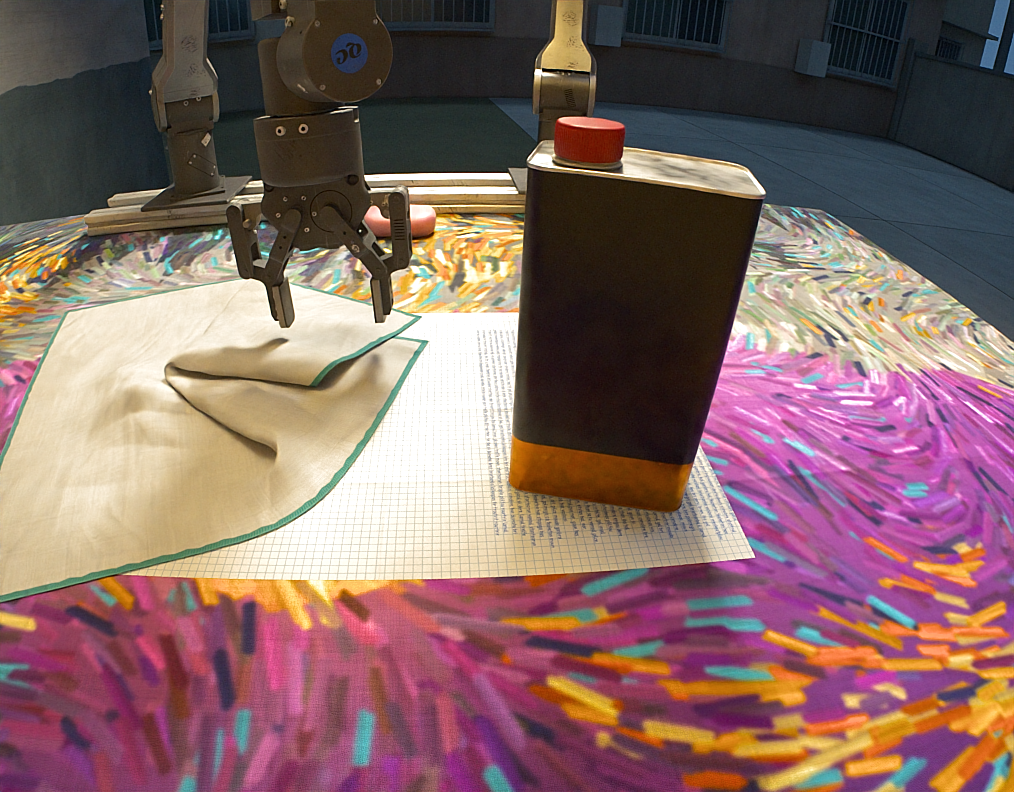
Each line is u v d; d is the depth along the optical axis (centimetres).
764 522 34.5
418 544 32.0
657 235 25.4
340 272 60.8
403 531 32.7
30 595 26.2
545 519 34.1
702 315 27.2
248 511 32.8
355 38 30.2
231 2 573.2
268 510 33.0
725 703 24.9
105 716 21.8
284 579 29.3
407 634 27.4
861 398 46.5
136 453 35.6
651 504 34.6
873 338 55.9
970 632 27.5
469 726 23.8
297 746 22.3
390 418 41.0
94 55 220.0
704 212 24.4
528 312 28.9
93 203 234.3
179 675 24.1
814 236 82.2
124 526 30.9
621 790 21.6
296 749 22.1
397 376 45.0
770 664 26.5
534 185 25.3
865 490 37.1
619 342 28.9
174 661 24.7
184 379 41.7
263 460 36.5
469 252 66.5
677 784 21.8
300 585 29.2
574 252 26.6
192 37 57.6
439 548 31.9
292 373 42.6
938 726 23.1
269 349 44.4
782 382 47.7
